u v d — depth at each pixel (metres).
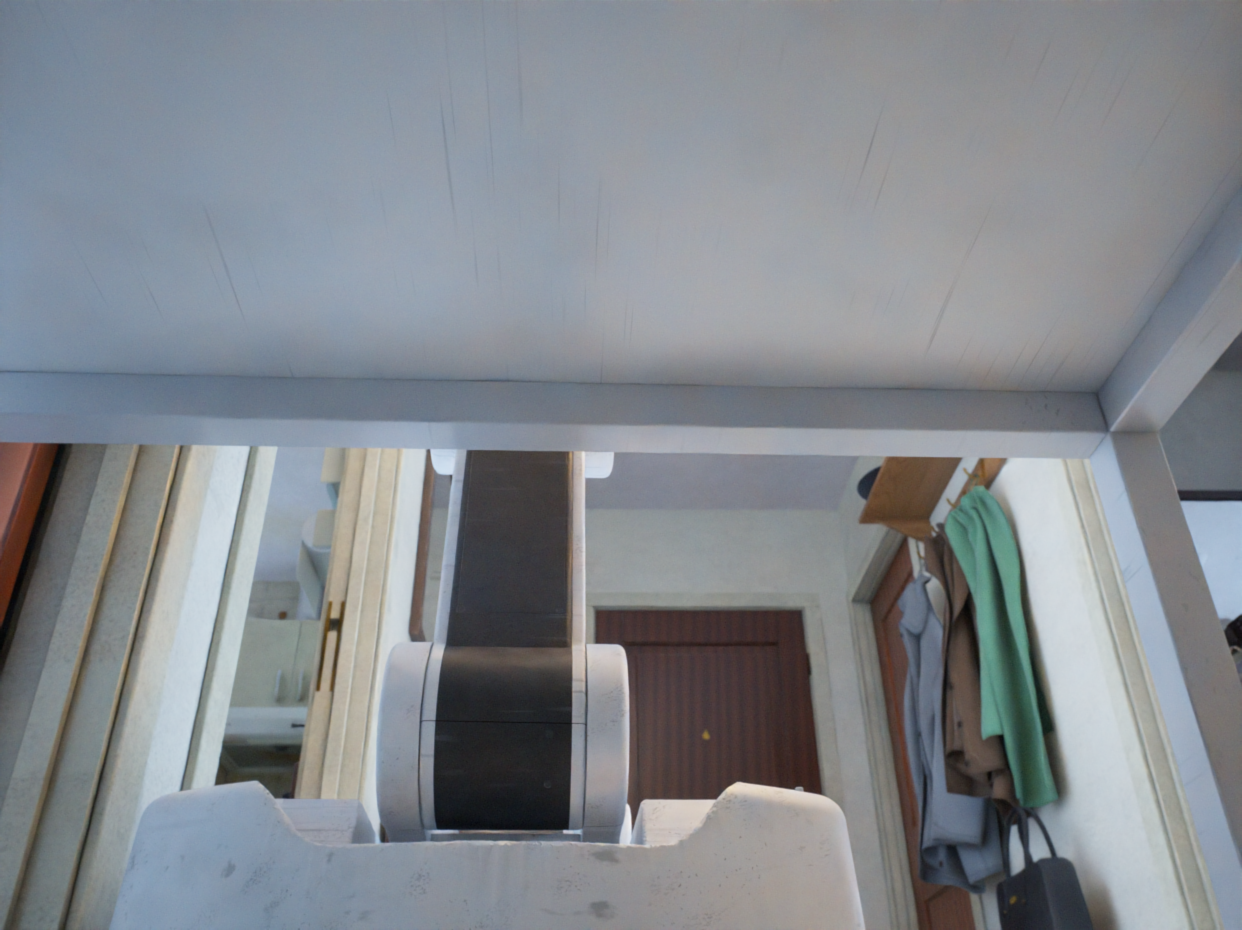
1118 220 0.775
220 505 1.203
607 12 0.628
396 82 0.666
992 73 0.668
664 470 4.459
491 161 0.720
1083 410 0.936
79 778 0.896
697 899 0.764
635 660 4.361
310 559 2.476
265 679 4.627
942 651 2.922
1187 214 0.771
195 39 0.639
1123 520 0.898
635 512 4.711
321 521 2.396
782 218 0.768
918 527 3.466
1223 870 0.754
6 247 0.779
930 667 3.123
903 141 0.711
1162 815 2.076
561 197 0.747
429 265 0.802
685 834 0.848
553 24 0.634
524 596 0.974
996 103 0.687
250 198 0.744
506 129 0.698
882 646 4.262
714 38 0.644
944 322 0.866
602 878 0.755
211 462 1.138
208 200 0.745
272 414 0.889
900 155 0.721
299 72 0.659
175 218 0.758
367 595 2.161
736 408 0.917
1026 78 0.671
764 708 4.263
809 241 0.787
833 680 4.332
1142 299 0.847
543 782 0.869
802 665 4.361
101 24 0.630
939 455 0.950
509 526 1.032
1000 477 2.902
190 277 0.808
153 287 0.817
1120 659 2.247
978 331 0.876
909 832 3.892
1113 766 2.273
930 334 0.878
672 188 0.742
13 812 0.869
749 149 0.715
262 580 5.230
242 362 0.894
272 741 4.402
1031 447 0.942
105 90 0.668
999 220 0.773
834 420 0.916
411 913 0.731
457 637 0.938
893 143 0.713
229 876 0.765
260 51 0.646
